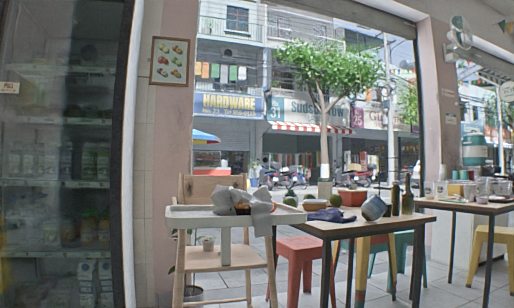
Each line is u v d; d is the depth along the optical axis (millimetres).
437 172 2698
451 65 2809
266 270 2494
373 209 1048
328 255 999
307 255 1666
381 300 1810
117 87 1103
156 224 1752
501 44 3279
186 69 1835
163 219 1768
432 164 2761
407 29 2880
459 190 1871
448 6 2879
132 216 1651
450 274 1976
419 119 2953
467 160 2588
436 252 2492
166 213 865
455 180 2385
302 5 2446
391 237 1824
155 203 1756
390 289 1916
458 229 2291
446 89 2745
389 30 2806
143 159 1743
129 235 1425
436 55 2724
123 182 1172
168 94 1810
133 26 1195
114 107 1097
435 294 1817
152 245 1737
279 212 1061
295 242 1801
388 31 2831
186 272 1039
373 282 2139
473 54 3285
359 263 1726
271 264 1115
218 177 1428
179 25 1847
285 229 4237
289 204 1346
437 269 2304
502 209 1315
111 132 1091
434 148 2742
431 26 2728
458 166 2662
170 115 1810
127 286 1206
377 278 2217
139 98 1747
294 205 1349
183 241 1038
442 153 2672
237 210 912
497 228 1911
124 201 1211
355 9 2635
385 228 1046
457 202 1541
